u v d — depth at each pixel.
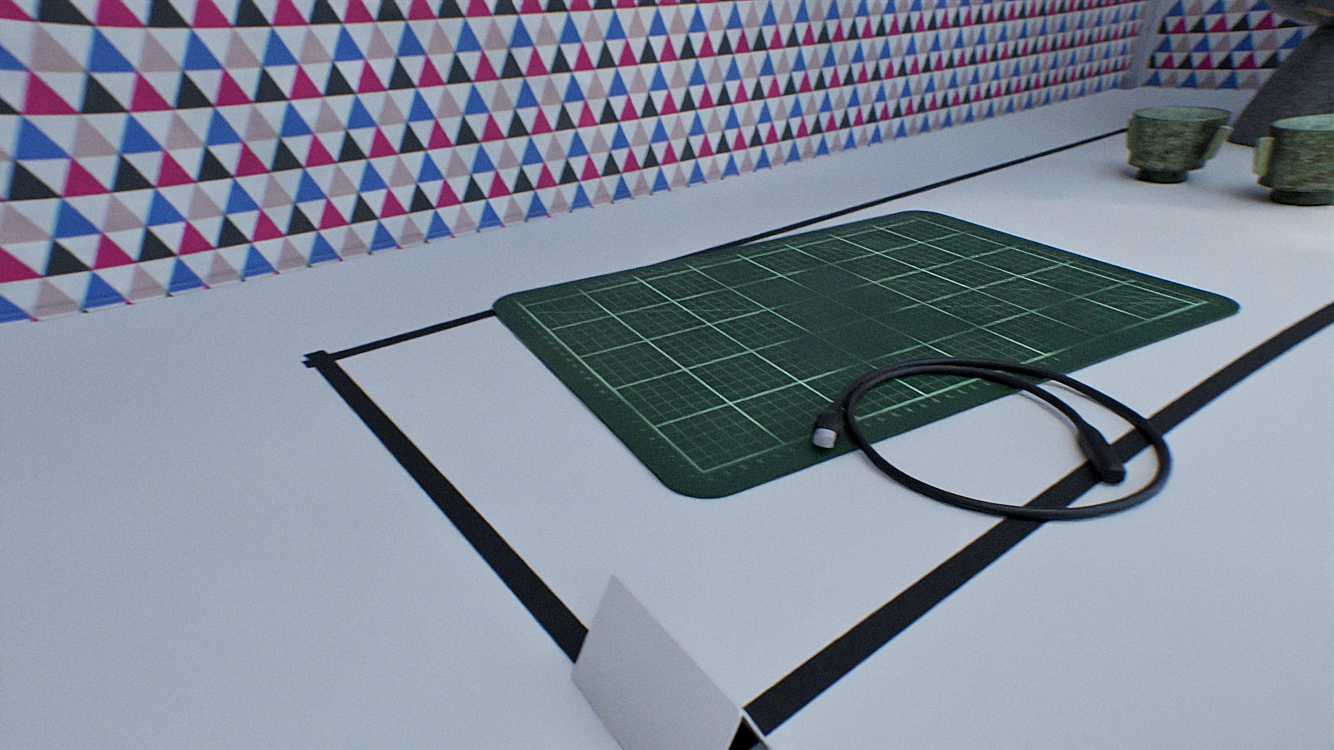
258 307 0.604
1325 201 0.761
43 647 0.310
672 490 0.385
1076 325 0.540
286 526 0.367
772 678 0.285
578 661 0.284
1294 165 0.751
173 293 0.627
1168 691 0.280
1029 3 1.177
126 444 0.434
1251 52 1.310
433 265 0.683
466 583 0.331
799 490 0.384
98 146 0.571
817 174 0.942
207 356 0.529
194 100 0.593
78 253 0.584
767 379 0.480
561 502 0.379
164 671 0.295
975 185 0.879
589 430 0.436
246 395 0.480
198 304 0.611
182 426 0.449
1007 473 0.394
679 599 0.320
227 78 0.601
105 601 0.328
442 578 0.334
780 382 0.476
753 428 0.430
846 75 0.998
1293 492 0.380
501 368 0.506
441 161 0.720
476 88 0.717
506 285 0.638
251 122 0.619
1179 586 0.324
